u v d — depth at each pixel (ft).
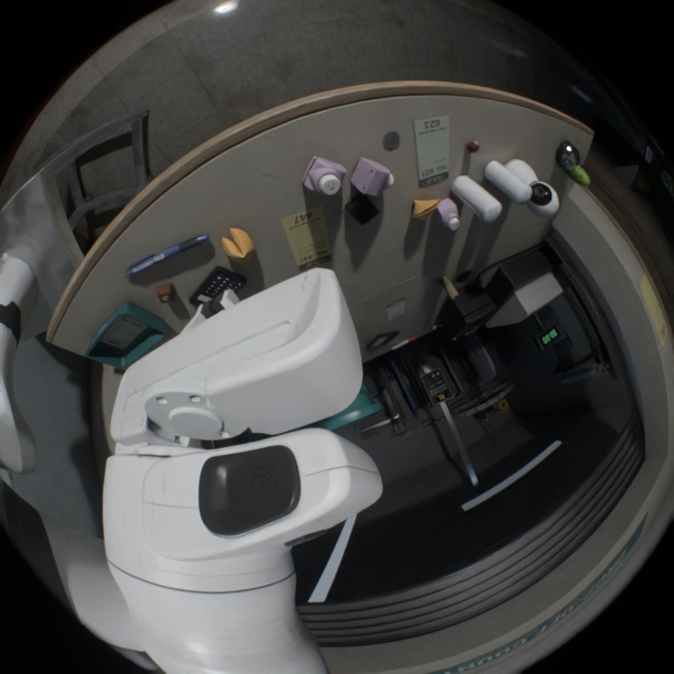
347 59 1.377
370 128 0.602
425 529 4.915
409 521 5.865
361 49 1.200
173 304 1.037
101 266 0.598
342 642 0.775
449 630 0.572
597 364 3.734
